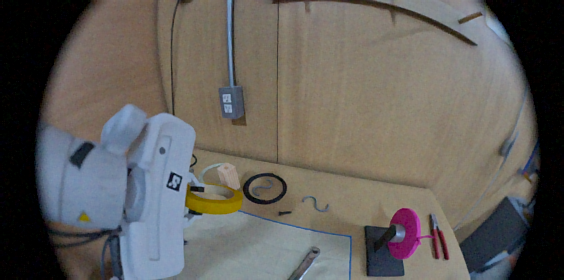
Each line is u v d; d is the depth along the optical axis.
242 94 0.489
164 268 0.100
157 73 0.499
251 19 0.334
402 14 0.212
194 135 0.177
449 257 0.193
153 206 0.110
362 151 0.481
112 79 0.288
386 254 0.256
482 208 0.381
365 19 0.261
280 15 0.313
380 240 0.259
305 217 0.378
